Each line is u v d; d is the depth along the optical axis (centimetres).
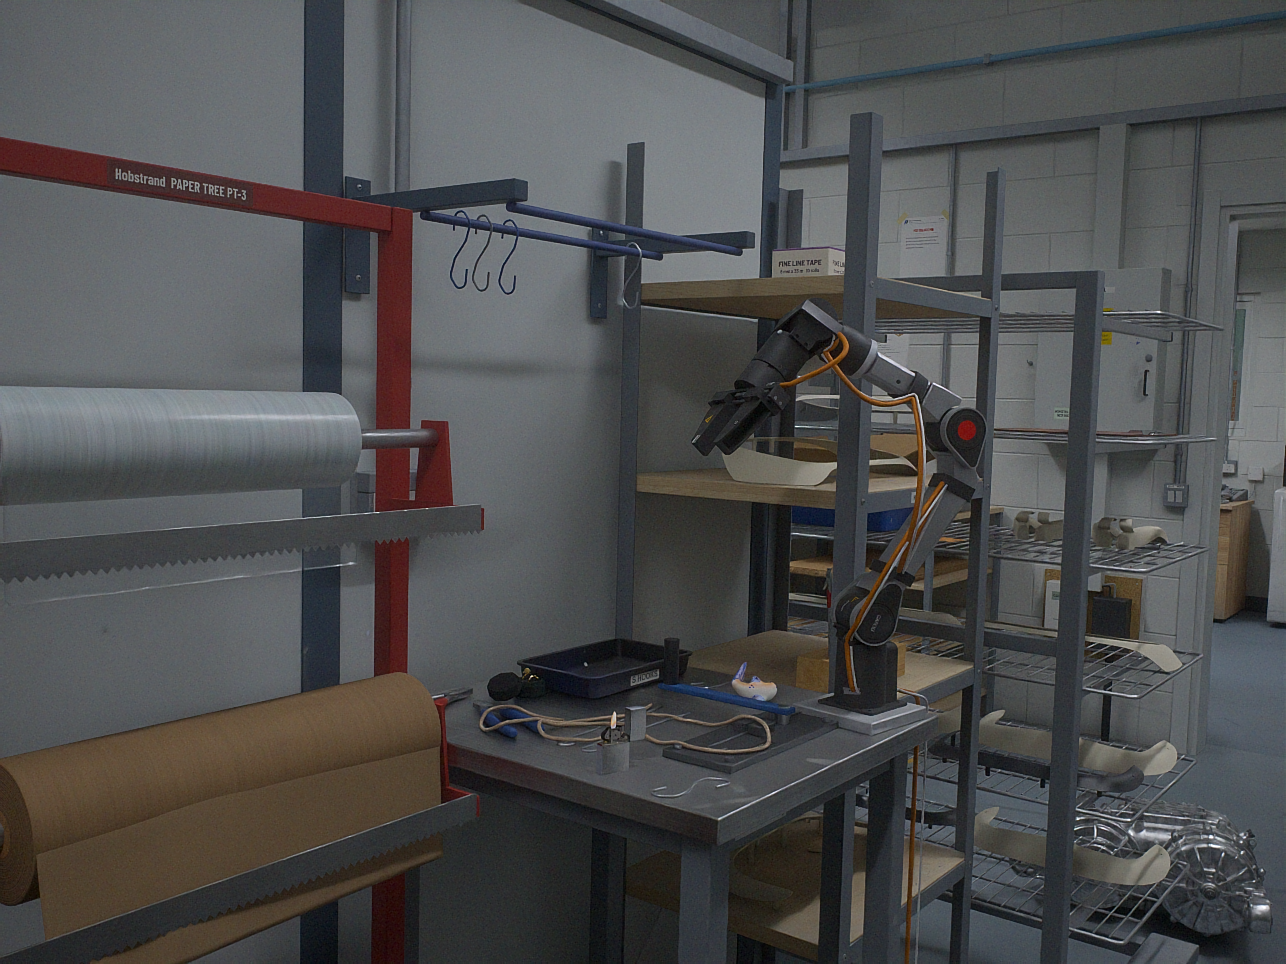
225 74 142.8
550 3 186.2
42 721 130.7
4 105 123.2
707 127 221.5
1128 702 477.9
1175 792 418.3
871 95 533.3
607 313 202.2
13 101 123.9
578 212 194.7
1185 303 456.5
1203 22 450.2
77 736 133.9
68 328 130.0
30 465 97.6
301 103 151.5
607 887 197.8
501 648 187.2
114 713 137.2
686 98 215.7
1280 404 781.1
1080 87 478.4
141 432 105.0
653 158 209.3
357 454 123.9
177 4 137.4
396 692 132.4
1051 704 496.7
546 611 195.1
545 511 193.2
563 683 173.5
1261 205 440.8
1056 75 483.9
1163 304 454.8
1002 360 502.7
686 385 221.7
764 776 139.0
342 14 155.2
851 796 182.0
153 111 136.0
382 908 148.9
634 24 202.4
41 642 130.0
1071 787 222.5
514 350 185.0
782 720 157.4
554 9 187.0
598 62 196.1
